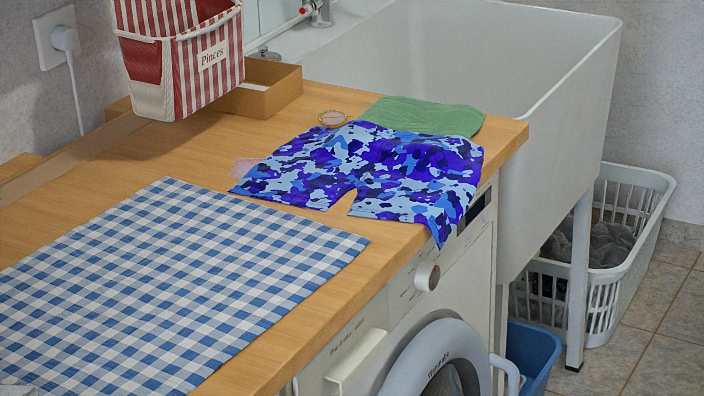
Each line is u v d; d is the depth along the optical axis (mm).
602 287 2869
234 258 1405
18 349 1248
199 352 1232
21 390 1144
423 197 1529
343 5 2398
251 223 1478
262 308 1303
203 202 1536
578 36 2321
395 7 2421
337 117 1781
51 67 1711
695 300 2900
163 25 1692
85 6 1763
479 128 1712
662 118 3011
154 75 1595
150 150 1700
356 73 2319
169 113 1619
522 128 1727
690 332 2776
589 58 2095
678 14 2868
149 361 1219
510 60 2419
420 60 2528
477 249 1777
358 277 1364
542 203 2073
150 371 1204
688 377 2619
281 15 2245
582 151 2225
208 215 1503
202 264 1395
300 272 1369
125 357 1228
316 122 1770
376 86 2402
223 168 1638
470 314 1812
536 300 2708
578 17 2306
